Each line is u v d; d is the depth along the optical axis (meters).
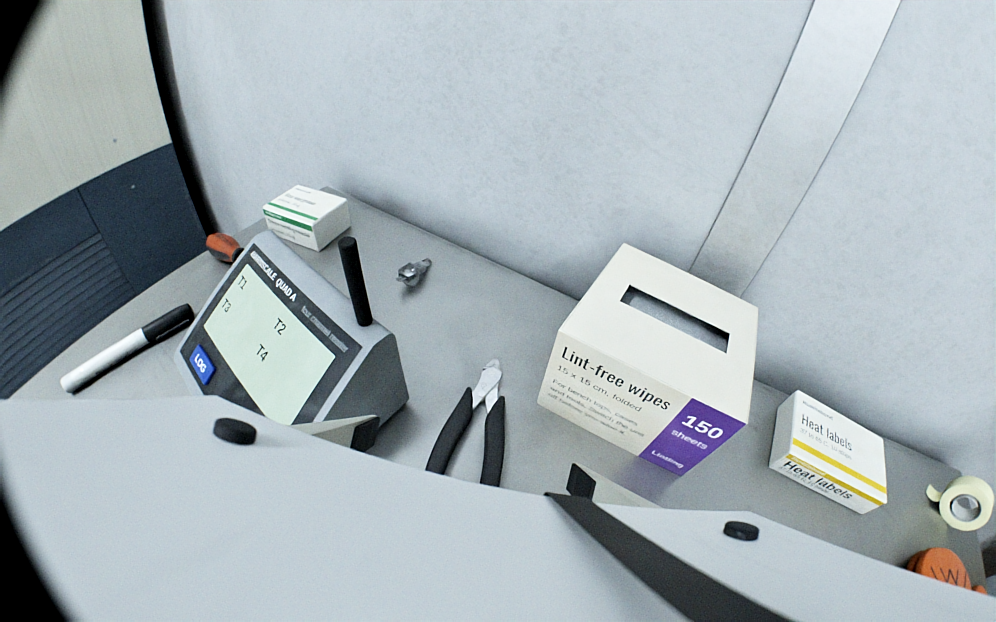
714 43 0.202
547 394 0.247
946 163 0.171
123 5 0.294
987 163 0.154
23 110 0.201
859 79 0.172
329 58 0.322
